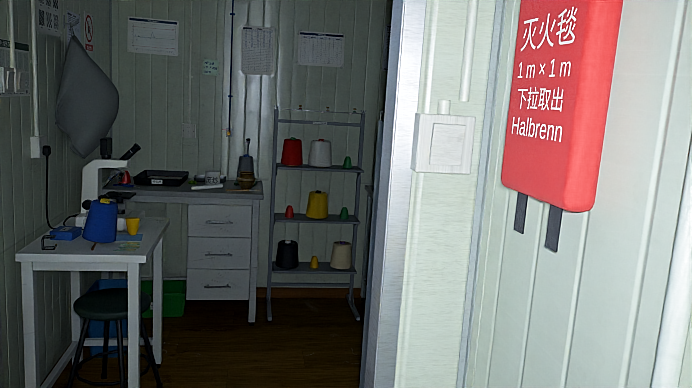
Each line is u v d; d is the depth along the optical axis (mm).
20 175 2159
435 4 828
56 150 2550
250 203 3239
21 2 2112
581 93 566
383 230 886
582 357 615
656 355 473
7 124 2028
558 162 599
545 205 702
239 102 3604
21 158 2163
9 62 2017
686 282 450
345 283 3780
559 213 620
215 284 3288
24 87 2068
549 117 621
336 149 3754
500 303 817
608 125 584
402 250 883
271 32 3558
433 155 826
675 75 494
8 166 2049
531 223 735
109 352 2612
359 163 3639
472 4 819
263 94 3618
